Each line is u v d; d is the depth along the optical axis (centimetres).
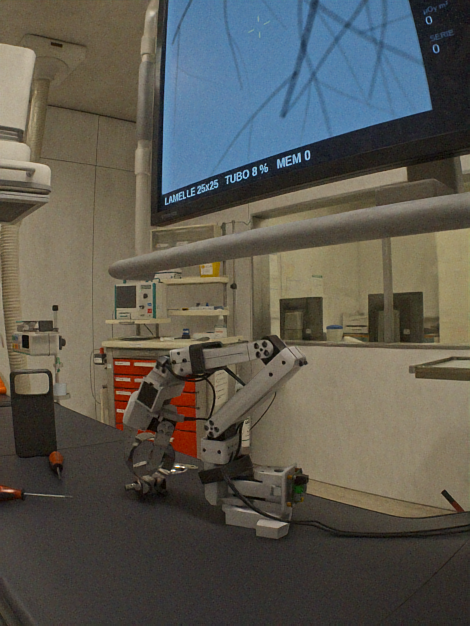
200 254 84.5
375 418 266.5
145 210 123.5
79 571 41.8
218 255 81.4
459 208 48.4
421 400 244.0
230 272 364.6
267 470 55.4
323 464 294.5
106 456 85.8
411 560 42.1
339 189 287.4
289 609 35.5
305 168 77.2
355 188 278.2
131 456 64.2
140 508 60.8
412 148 61.8
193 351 57.4
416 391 246.7
